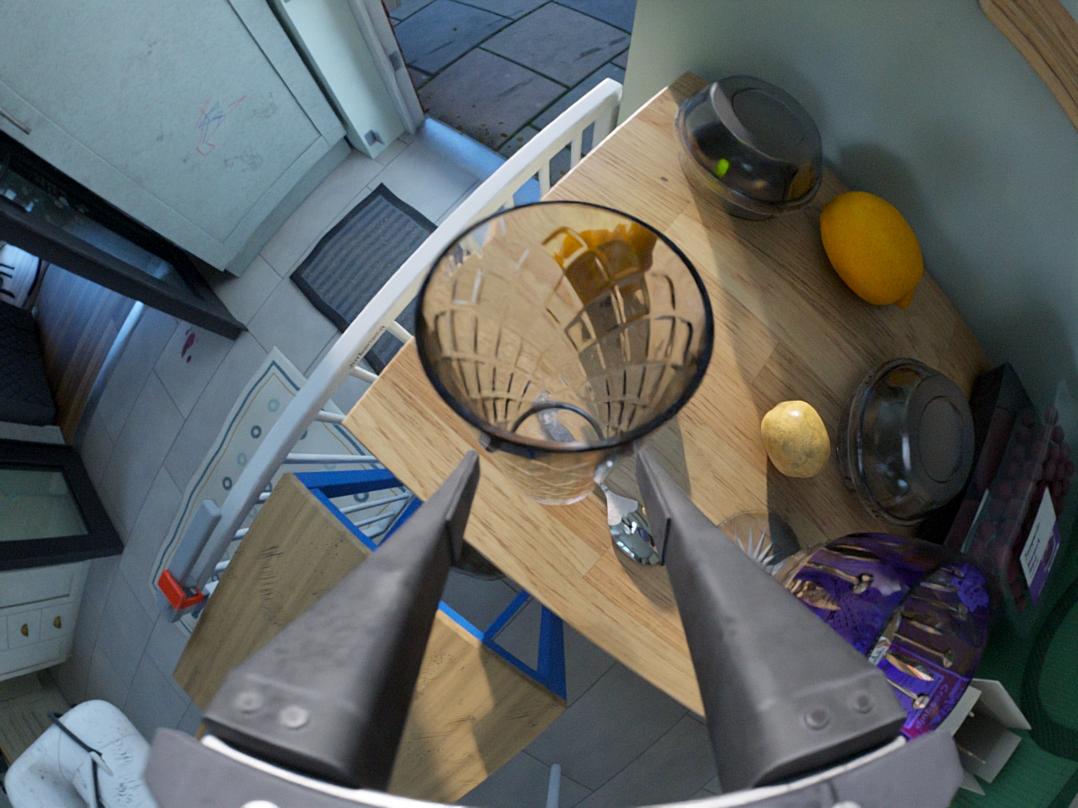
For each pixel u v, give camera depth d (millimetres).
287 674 61
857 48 183
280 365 1226
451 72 1341
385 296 404
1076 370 171
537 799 1057
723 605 80
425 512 124
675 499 127
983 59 96
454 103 1320
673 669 263
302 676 61
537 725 368
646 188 300
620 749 1071
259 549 397
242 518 402
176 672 382
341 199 1292
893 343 280
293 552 395
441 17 1392
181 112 636
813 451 230
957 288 277
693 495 276
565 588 273
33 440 1043
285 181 1100
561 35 1348
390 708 69
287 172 1080
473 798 1064
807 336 284
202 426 1231
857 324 283
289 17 640
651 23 301
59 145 377
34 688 884
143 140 595
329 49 814
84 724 111
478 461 170
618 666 1106
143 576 1183
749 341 285
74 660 1145
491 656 379
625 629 268
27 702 736
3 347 972
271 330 1252
